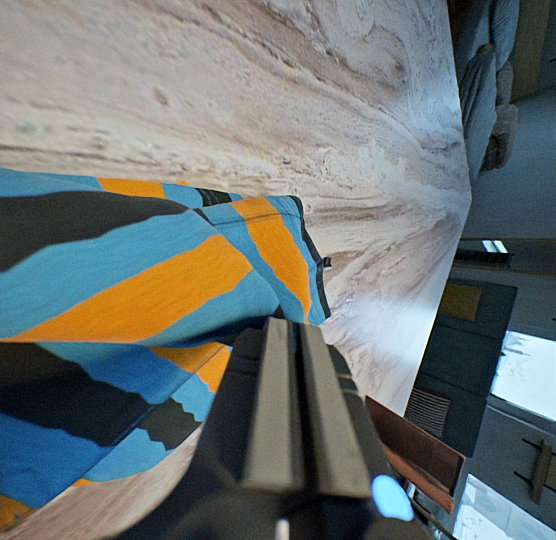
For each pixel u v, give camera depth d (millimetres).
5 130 54
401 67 181
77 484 66
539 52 1762
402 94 191
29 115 56
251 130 100
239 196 98
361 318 222
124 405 59
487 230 1989
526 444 1416
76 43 60
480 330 1648
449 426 1582
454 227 451
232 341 67
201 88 82
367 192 182
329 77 127
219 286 55
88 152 65
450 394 1635
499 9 1380
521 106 2146
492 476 1471
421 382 1769
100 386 55
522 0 1510
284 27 101
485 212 2051
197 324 52
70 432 52
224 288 56
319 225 147
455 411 1588
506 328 1569
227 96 90
